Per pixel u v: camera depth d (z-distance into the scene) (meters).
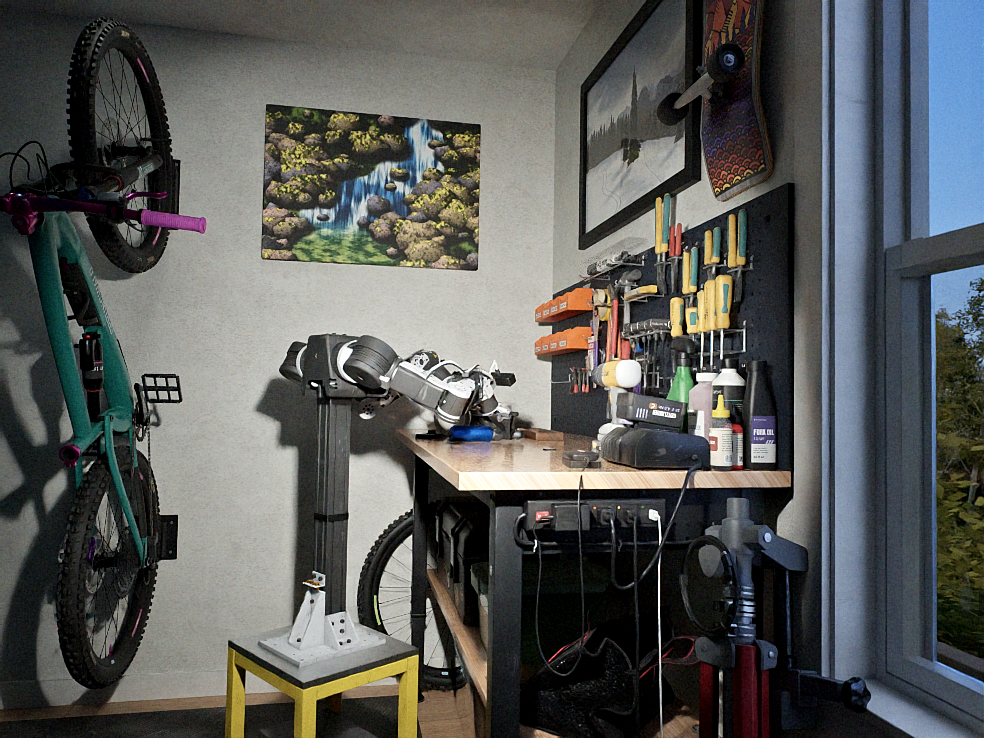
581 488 1.223
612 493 1.276
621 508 1.244
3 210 1.561
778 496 1.376
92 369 1.943
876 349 1.240
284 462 2.689
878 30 1.255
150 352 2.607
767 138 1.406
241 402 2.665
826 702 1.201
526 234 2.911
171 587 2.595
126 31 2.141
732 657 1.133
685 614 1.733
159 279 2.621
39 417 2.525
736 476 1.282
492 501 1.254
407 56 2.836
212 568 2.625
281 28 2.655
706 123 1.592
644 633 1.537
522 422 2.881
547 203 2.933
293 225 2.690
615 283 2.009
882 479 1.219
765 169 1.424
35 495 2.515
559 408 2.686
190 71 2.667
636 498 1.265
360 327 2.763
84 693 2.513
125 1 2.490
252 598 2.650
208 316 2.651
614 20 2.307
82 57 1.894
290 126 2.700
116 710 2.467
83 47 1.911
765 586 1.411
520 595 1.234
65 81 2.579
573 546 1.258
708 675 1.191
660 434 1.282
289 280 2.715
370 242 2.747
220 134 2.682
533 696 1.394
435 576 2.532
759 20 1.416
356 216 2.739
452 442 1.941
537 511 1.215
